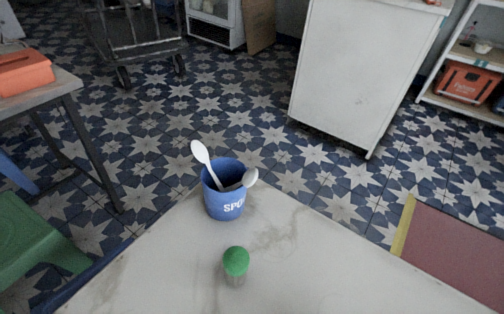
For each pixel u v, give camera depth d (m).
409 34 1.203
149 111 1.966
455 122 2.073
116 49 1.893
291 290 0.421
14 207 0.829
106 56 1.931
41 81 0.795
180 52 2.117
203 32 2.804
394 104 1.409
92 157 1.049
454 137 1.934
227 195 0.438
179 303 0.399
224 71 2.471
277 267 0.446
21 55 0.787
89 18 2.465
